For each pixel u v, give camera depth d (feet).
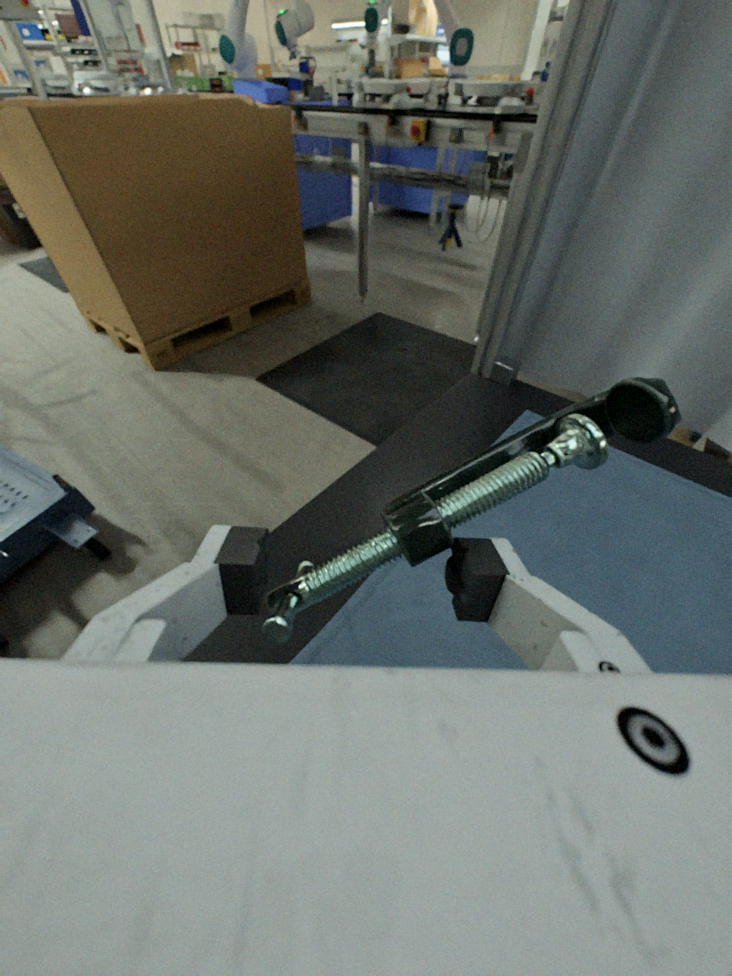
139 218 5.031
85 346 6.807
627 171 1.108
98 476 4.590
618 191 1.146
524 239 1.268
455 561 0.323
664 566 1.039
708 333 1.200
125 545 3.913
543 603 0.256
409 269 9.447
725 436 1.358
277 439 5.046
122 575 3.678
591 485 1.245
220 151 5.381
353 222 12.490
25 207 5.623
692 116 0.969
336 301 8.124
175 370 6.240
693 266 1.147
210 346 6.790
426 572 1.030
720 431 1.367
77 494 3.700
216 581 0.271
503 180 6.004
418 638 0.909
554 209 1.296
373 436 5.033
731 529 1.123
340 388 5.809
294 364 6.297
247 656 0.885
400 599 0.977
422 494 0.318
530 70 23.507
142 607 0.223
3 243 11.049
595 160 1.172
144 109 4.531
